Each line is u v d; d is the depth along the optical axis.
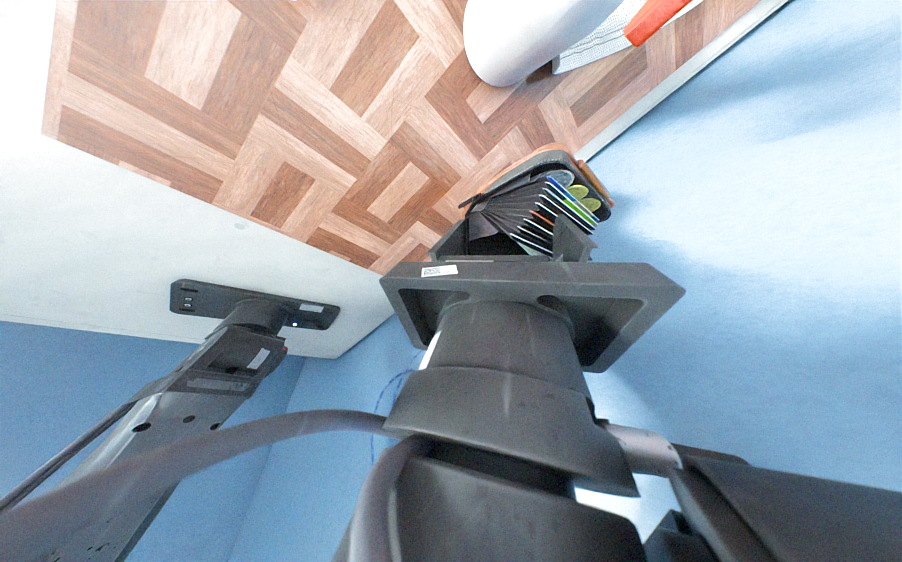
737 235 0.132
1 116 0.138
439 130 0.200
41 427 0.301
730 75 0.202
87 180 0.168
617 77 0.205
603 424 0.053
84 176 0.166
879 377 0.081
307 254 0.260
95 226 0.190
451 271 0.078
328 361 0.493
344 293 0.320
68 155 0.156
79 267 0.210
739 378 0.102
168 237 0.210
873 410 0.078
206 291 0.252
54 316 0.238
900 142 0.110
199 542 0.303
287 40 0.143
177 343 0.475
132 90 0.142
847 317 0.092
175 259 0.226
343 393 0.357
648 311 0.063
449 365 0.055
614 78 0.205
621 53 0.192
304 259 0.264
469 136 0.210
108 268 0.217
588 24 0.112
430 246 0.294
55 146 0.152
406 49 0.159
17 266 0.197
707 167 0.168
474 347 0.057
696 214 0.154
